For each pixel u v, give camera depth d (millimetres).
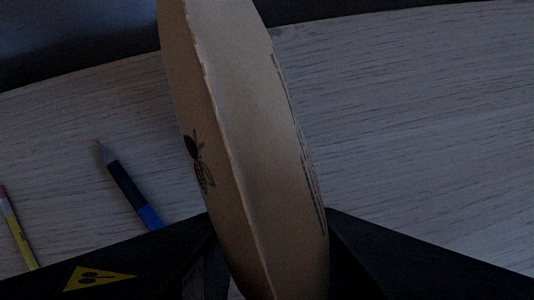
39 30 209
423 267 50
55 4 182
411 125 212
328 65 214
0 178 221
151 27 253
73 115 220
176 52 58
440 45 211
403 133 212
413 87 212
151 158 217
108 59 303
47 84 221
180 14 55
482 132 210
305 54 214
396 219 211
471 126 210
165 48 63
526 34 209
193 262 61
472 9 211
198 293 63
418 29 212
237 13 62
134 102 218
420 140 211
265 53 66
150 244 68
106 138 219
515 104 209
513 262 207
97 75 219
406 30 212
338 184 213
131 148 218
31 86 221
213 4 56
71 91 220
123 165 218
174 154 217
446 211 210
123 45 277
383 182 212
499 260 208
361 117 213
